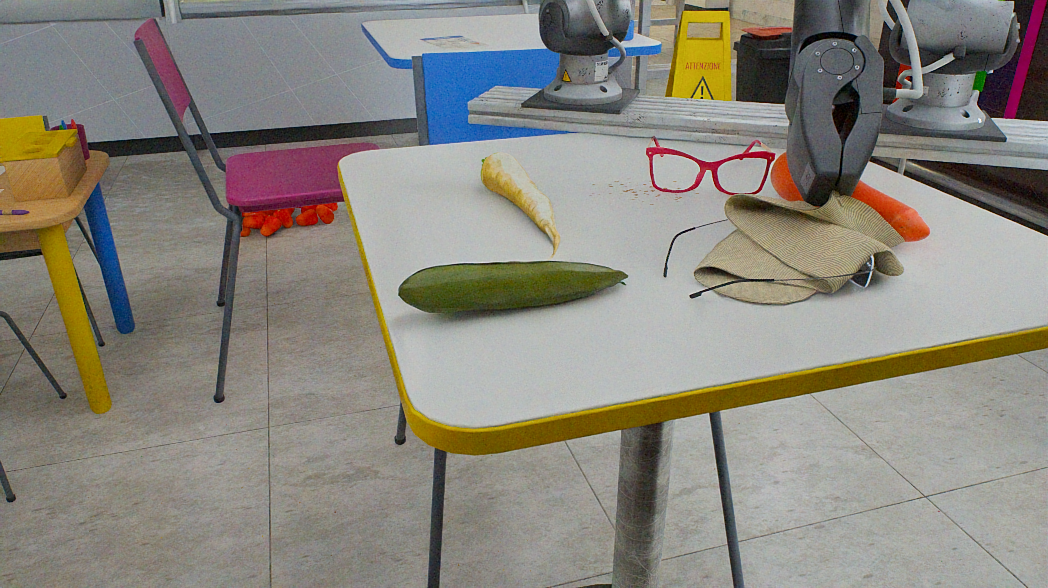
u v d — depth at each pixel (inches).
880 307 22.92
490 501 58.36
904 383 72.38
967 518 56.47
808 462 62.23
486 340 21.31
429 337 21.48
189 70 134.91
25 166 61.50
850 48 25.49
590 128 40.33
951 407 68.90
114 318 80.99
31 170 61.74
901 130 35.31
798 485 59.77
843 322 22.11
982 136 34.37
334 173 72.53
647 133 39.49
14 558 53.51
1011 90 92.66
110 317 84.92
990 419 67.27
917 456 62.83
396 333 21.69
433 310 21.69
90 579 51.80
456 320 22.35
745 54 138.34
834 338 21.30
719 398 19.44
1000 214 96.66
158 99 135.44
